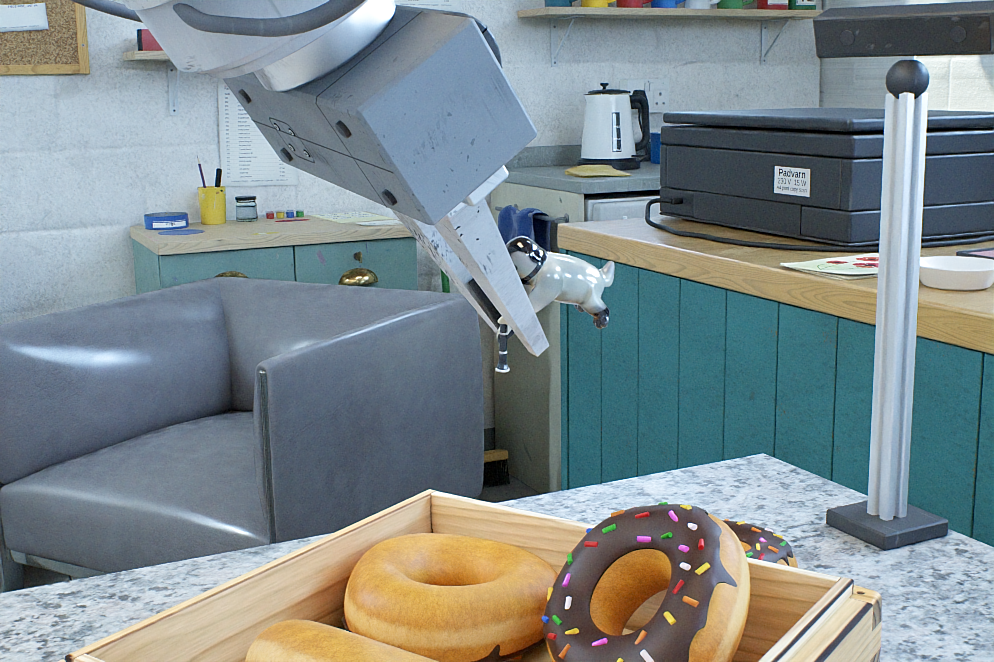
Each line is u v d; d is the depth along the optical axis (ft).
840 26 2.670
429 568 1.933
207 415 8.566
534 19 11.754
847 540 2.789
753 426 4.627
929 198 4.953
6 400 7.434
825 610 1.632
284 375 6.452
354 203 11.297
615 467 5.618
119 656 1.583
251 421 7.964
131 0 1.245
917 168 2.658
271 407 6.397
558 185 10.540
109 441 7.912
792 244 5.008
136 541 7.025
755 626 1.805
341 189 11.224
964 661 2.202
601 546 1.772
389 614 1.746
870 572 2.607
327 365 6.777
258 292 8.846
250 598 1.773
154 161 10.472
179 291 8.742
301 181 11.052
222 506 6.857
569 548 1.971
